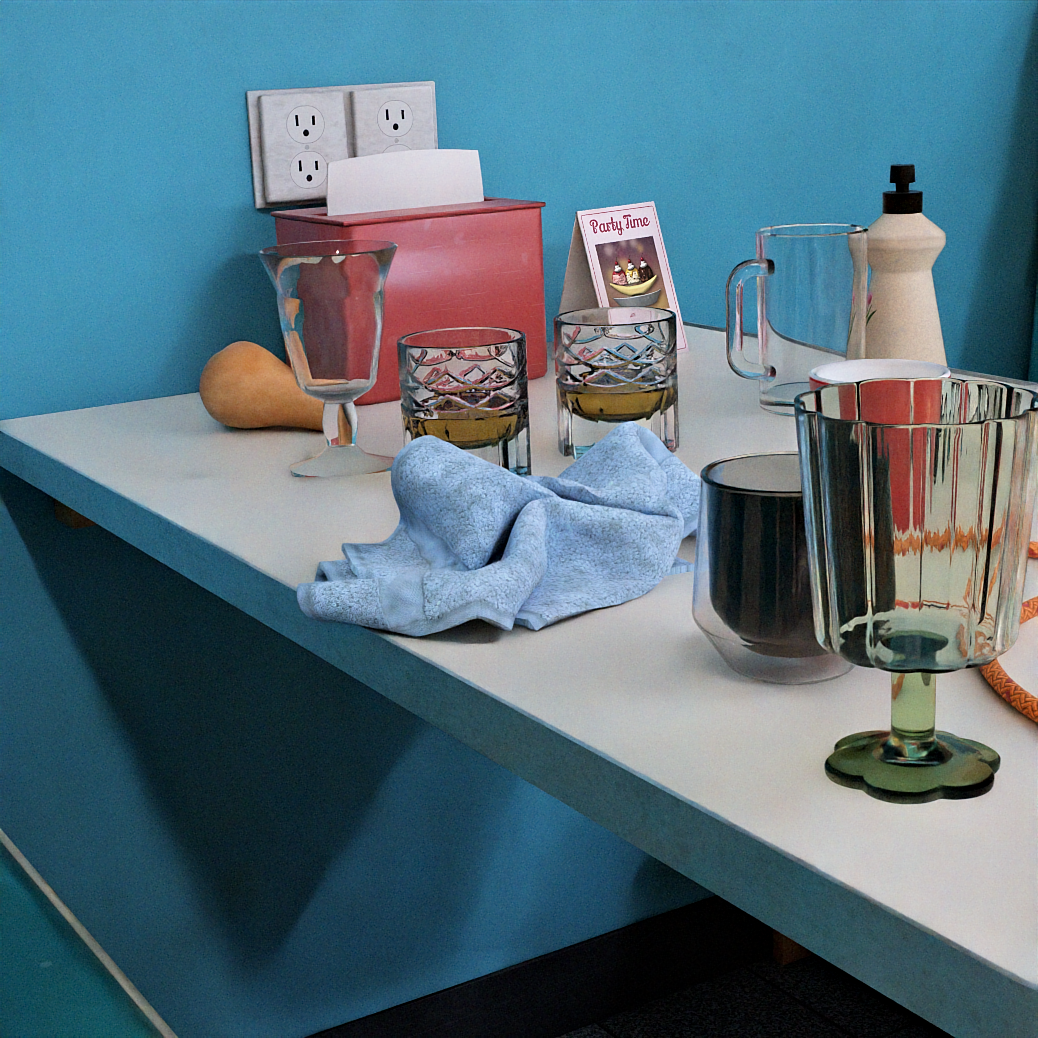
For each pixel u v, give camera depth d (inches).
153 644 62.80
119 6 57.86
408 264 57.25
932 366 41.09
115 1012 41.48
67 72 57.39
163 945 65.31
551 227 68.09
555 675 32.40
